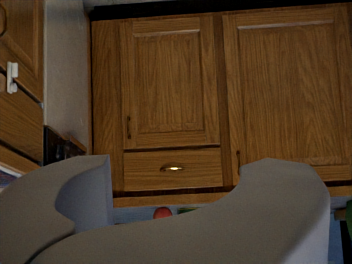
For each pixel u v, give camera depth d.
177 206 2.569
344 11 2.624
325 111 2.547
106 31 2.718
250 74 2.605
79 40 2.371
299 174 0.187
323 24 2.629
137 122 2.608
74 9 2.316
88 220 0.192
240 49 2.638
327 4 2.659
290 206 0.153
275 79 2.592
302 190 0.166
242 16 2.658
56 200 0.162
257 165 0.196
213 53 2.635
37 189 0.169
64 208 0.173
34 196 0.164
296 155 2.521
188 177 2.538
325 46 2.603
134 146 2.583
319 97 2.561
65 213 0.174
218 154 2.546
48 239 0.141
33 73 1.776
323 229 0.156
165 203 2.500
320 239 0.153
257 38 2.634
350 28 2.629
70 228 0.146
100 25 2.726
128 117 2.584
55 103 1.960
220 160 2.541
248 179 0.175
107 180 0.209
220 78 2.632
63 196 0.172
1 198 0.163
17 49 1.630
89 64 2.648
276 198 0.159
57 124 1.970
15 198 0.163
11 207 0.158
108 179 0.214
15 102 1.572
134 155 2.575
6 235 0.143
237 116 2.572
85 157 0.216
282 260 0.130
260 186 0.168
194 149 2.560
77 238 0.141
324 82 2.572
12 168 1.461
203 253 0.132
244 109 2.584
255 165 0.196
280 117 2.558
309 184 0.173
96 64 2.691
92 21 2.733
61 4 2.118
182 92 2.614
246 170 0.187
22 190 0.169
